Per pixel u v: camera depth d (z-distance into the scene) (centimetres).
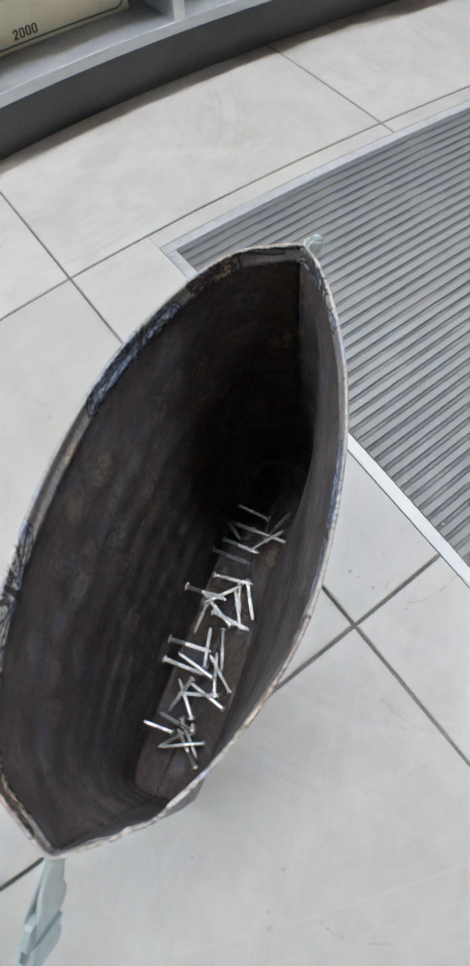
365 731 57.5
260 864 52.5
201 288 36.2
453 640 61.0
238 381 49.1
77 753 38.0
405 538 65.1
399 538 65.1
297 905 51.1
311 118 91.6
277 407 56.6
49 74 76.7
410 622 61.7
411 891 51.6
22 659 30.2
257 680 42.6
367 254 80.5
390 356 73.9
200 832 53.6
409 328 75.6
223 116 91.4
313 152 88.3
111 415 34.8
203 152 87.7
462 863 52.6
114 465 37.0
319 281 36.6
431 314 76.6
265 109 92.3
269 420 59.2
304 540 41.3
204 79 95.5
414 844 53.3
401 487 67.6
